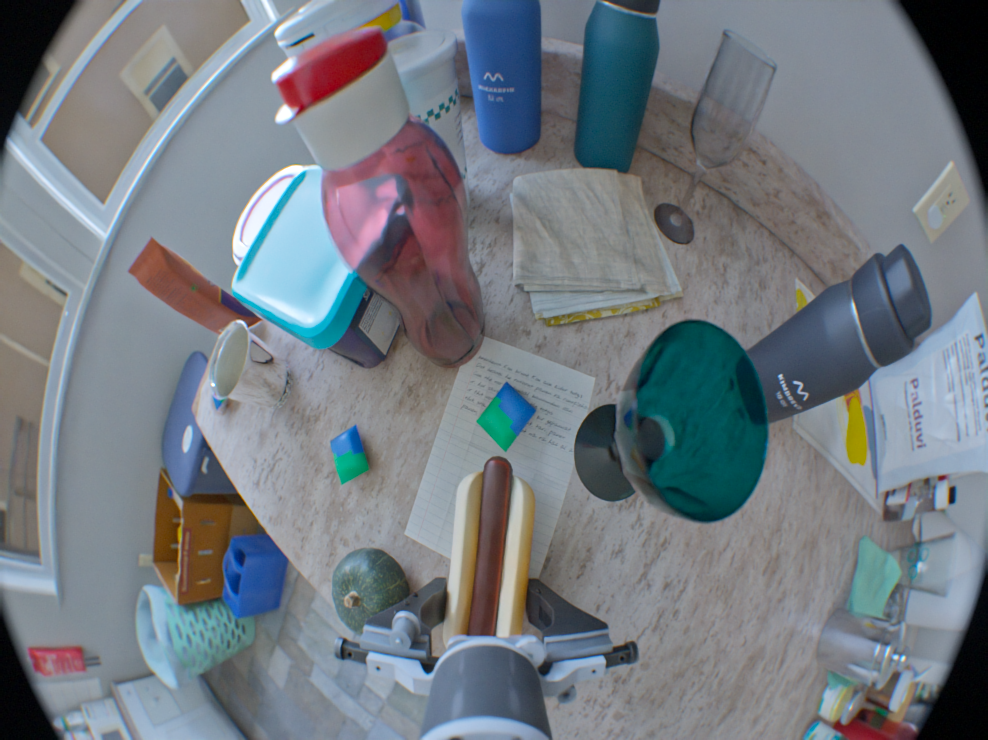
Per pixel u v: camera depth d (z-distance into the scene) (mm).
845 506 179
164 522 784
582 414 260
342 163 94
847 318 97
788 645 157
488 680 91
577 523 238
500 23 193
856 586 135
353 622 190
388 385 288
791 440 220
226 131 641
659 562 219
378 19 171
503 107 286
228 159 711
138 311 567
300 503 269
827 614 148
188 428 687
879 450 169
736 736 138
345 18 146
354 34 61
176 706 551
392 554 248
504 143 333
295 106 69
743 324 259
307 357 309
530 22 196
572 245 289
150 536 729
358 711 918
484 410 259
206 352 946
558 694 112
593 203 300
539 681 107
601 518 237
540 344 281
